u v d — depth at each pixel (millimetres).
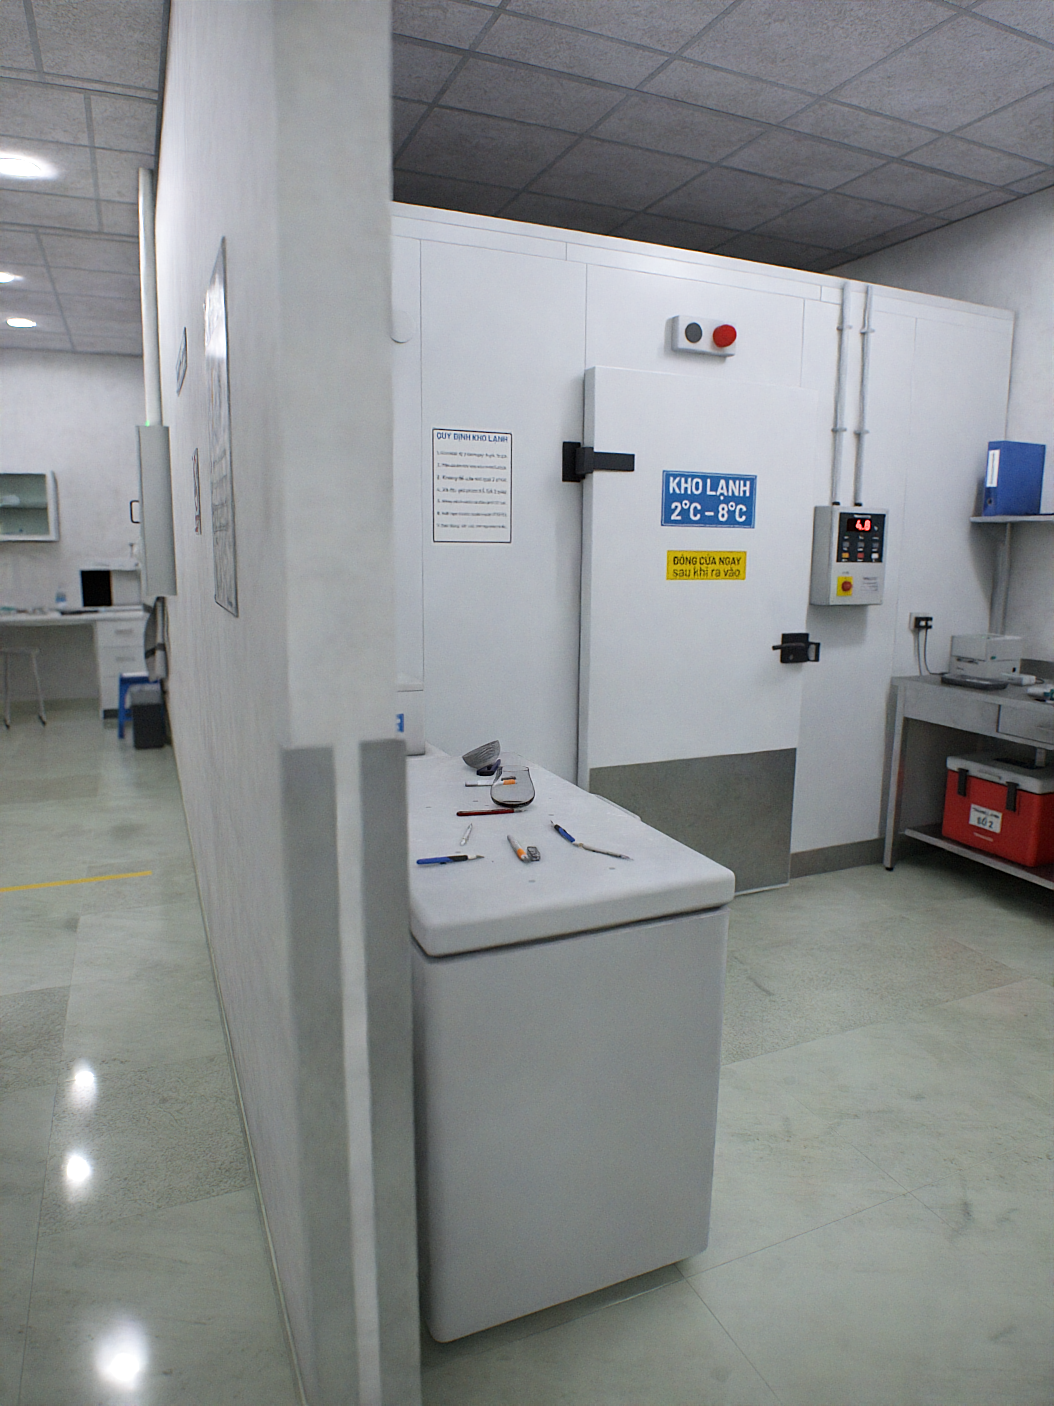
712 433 3274
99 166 3634
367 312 950
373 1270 1147
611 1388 1493
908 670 3994
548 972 1480
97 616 7083
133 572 7642
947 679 3692
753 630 3492
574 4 2523
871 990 2909
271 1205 1657
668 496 3242
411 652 3053
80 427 7373
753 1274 1743
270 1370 1516
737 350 3372
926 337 3731
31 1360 1512
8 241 4529
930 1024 2694
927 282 4361
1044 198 3749
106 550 7610
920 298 3682
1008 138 3285
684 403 3207
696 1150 1681
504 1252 1540
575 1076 1538
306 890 1026
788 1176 2029
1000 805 3572
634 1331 1610
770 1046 2577
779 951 3197
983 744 4153
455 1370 1526
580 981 1509
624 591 3234
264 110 946
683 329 3210
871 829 4062
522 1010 1472
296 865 1016
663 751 3415
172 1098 2294
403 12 2568
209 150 1546
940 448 3861
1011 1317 1626
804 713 3790
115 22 2591
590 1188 1593
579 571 3257
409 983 1097
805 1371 1523
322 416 949
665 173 3721
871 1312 1647
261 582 1163
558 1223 1577
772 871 3733
